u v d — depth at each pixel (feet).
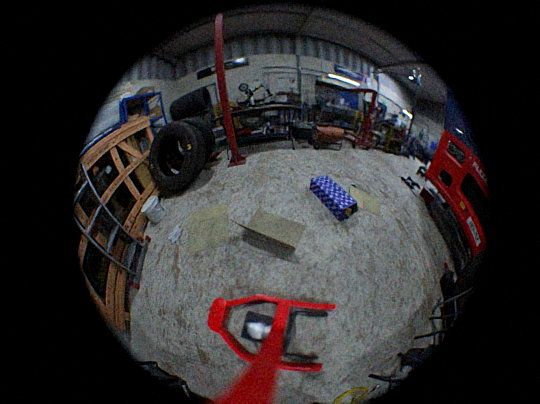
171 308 1.506
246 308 1.860
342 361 0.855
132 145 1.884
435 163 1.996
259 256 2.641
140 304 1.114
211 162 6.442
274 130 7.837
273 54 5.616
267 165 5.410
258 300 1.985
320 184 3.601
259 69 7.205
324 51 5.014
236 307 1.858
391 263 2.137
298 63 6.854
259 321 1.522
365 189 4.092
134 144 1.995
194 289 2.003
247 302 1.829
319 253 2.617
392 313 1.283
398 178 4.862
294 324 1.634
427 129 8.094
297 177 4.629
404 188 4.234
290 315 1.626
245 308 1.858
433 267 1.484
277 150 6.684
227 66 5.864
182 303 1.693
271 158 5.924
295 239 2.891
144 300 1.293
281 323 1.484
